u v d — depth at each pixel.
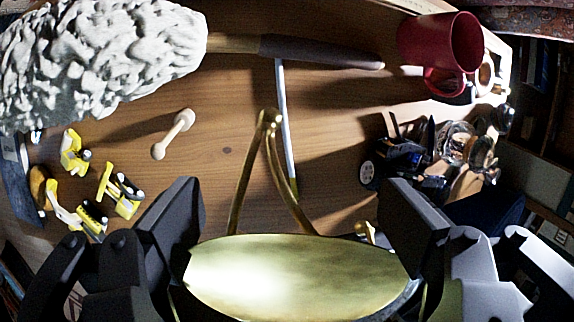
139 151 0.179
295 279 0.083
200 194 0.072
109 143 0.152
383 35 0.270
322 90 0.264
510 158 1.455
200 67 0.189
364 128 0.310
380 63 0.258
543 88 0.889
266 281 0.081
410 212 0.067
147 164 0.188
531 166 1.278
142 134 0.176
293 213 0.073
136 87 0.108
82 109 0.069
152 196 0.201
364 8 0.244
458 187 0.491
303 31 0.226
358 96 0.288
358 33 0.255
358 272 0.082
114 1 0.061
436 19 0.214
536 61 0.840
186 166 0.216
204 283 0.071
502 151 1.524
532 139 1.193
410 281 0.720
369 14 0.251
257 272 0.075
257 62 0.217
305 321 0.104
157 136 0.187
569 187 0.957
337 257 0.072
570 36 0.233
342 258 0.073
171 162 0.205
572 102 0.889
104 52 0.067
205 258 0.061
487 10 0.385
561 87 0.802
